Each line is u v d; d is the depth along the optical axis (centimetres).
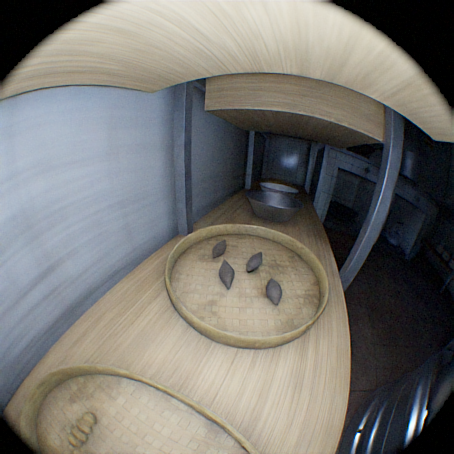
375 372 23.7
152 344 21.4
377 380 20.8
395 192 67.4
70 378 11.7
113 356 18.1
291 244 44.7
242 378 17.7
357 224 122.4
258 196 73.4
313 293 31.1
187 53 7.8
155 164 34.7
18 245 10.5
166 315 26.5
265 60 8.6
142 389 14.7
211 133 52.2
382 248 94.9
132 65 7.9
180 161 36.9
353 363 30.1
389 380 17.9
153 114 26.5
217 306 28.6
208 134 50.7
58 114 8.9
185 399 12.4
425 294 42.5
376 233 24.4
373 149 69.2
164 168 38.1
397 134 10.7
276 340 19.6
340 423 7.8
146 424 10.2
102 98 14.1
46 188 13.4
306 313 26.7
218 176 70.5
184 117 29.5
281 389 15.6
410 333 28.3
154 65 9.4
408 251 78.2
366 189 108.1
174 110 29.0
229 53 8.0
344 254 83.8
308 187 158.5
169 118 31.4
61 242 18.7
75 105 10.6
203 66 11.3
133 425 9.5
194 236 44.5
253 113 34.8
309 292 31.3
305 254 40.4
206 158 55.7
